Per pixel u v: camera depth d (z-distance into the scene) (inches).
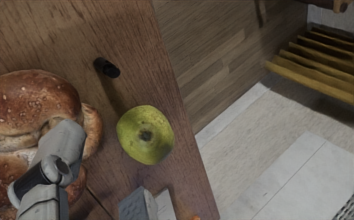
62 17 11.25
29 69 11.30
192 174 21.09
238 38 65.12
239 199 53.67
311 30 76.50
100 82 13.42
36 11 10.62
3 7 9.96
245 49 68.23
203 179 22.27
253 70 73.65
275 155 62.05
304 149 57.25
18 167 9.89
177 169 19.75
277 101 71.79
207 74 63.83
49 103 10.02
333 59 65.78
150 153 13.17
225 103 72.25
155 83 15.44
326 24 76.02
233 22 62.01
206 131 70.03
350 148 59.20
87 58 12.56
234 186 59.50
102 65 12.27
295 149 57.78
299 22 77.28
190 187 21.64
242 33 65.24
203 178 22.21
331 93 59.99
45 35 11.14
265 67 70.24
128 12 12.82
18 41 10.67
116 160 16.03
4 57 10.61
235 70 69.22
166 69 15.50
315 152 56.25
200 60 60.73
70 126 5.08
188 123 18.44
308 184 52.45
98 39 12.50
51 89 10.04
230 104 73.71
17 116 9.61
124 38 13.23
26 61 11.12
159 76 15.41
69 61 12.13
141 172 17.67
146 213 5.46
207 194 23.58
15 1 10.10
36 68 11.45
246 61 70.36
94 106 13.76
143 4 13.10
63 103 10.32
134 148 13.22
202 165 21.39
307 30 74.73
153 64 14.84
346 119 63.92
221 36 61.56
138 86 14.84
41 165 3.82
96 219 17.00
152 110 13.82
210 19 57.68
